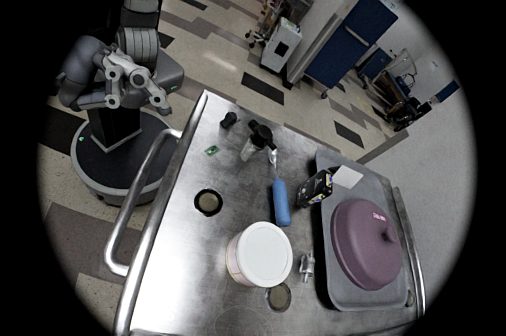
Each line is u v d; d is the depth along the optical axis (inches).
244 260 11.04
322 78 111.21
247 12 144.93
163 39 80.13
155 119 46.95
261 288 12.95
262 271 11.31
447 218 22.41
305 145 23.56
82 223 37.34
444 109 26.72
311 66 106.06
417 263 21.42
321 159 23.44
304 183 18.51
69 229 35.39
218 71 86.11
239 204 15.42
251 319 11.64
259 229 12.60
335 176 21.78
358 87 177.60
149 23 20.26
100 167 35.63
